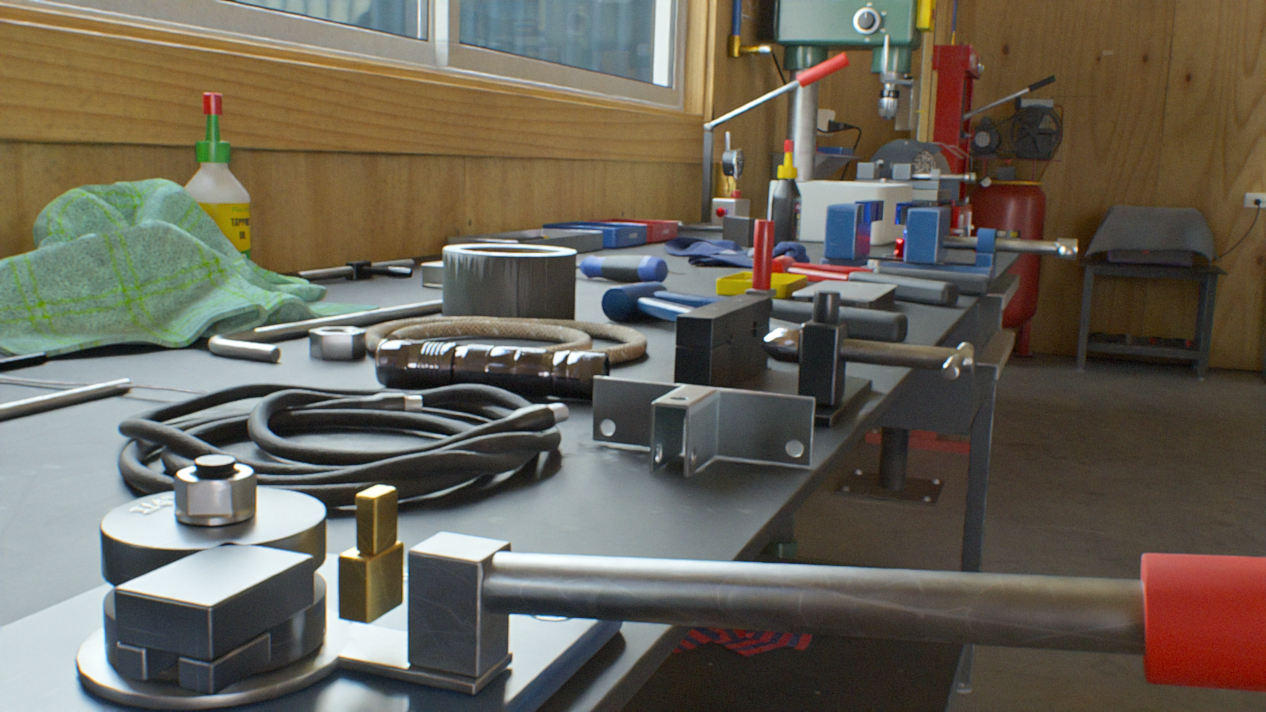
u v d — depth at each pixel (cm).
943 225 143.9
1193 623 21.1
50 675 27.2
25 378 63.8
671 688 192.4
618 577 25.7
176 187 91.7
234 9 127.6
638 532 41.8
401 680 27.6
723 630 216.2
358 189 139.5
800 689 193.7
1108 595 22.3
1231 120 661.4
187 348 76.6
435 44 165.5
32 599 33.9
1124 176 684.3
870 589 23.8
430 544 27.6
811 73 234.4
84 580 35.5
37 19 95.2
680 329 61.7
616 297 95.6
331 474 43.9
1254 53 653.2
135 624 23.3
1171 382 631.0
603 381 54.1
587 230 176.2
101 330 79.1
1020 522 368.0
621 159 211.4
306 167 129.9
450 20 164.8
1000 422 514.8
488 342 83.3
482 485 47.1
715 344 61.7
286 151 126.4
